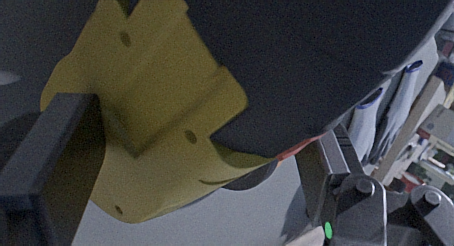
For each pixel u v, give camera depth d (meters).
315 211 0.093
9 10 0.102
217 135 0.072
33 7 0.106
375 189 0.085
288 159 0.335
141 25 0.068
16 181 0.058
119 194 0.103
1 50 0.105
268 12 0.052
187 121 0.074
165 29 0.067
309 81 0.058
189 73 0.071
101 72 0.081
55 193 0.064
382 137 0.592
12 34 0.105
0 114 0.113
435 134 1.090
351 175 0.086
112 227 0.182
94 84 0.084
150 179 0.091
